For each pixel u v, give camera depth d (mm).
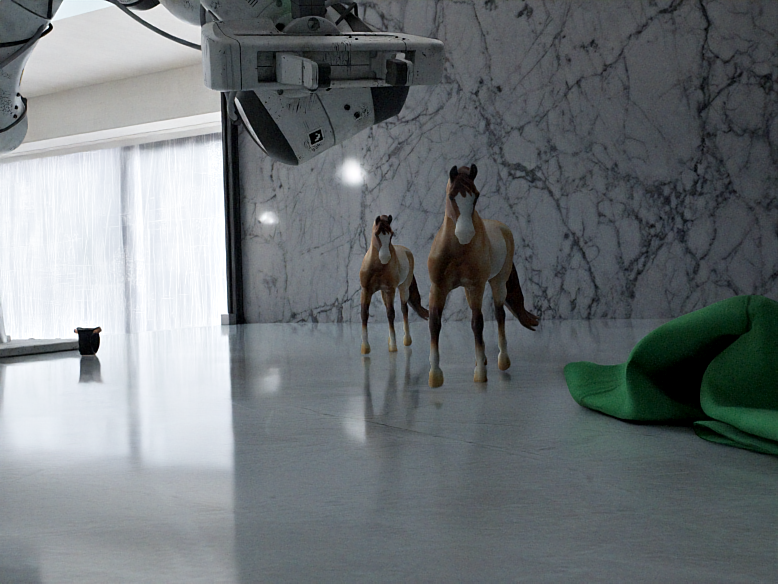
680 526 203
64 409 461
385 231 758
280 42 538
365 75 584
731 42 1350
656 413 343
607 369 393
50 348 991
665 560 178
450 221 504
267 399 477
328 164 1713
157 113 4948
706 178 1371
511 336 1021
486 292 1555
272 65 547
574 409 401
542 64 1498
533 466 276
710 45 1365
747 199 1342
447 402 440
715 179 1364
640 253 1422
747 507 218
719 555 181
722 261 1361
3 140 1049
